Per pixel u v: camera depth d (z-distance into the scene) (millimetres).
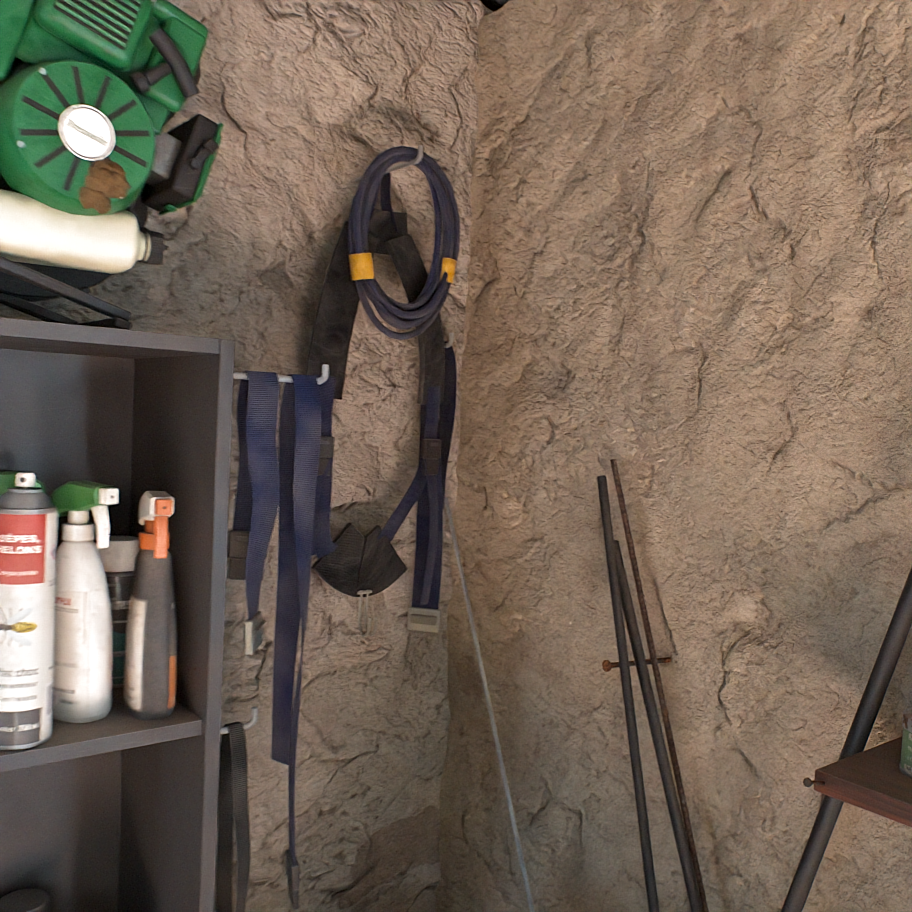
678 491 1306
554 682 1502
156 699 1044
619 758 1387
